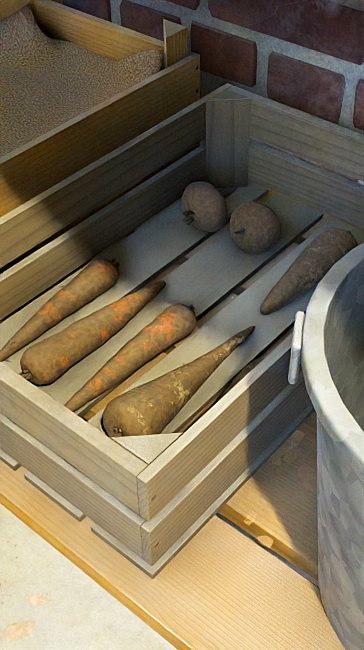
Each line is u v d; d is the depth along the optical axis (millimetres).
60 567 788
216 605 544
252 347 709
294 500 603
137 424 595
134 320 736
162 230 832
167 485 507
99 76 928
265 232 777
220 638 527
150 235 827
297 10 886
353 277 455
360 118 906
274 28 918
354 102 899
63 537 582
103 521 559
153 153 786
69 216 732
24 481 618
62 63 953
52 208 710
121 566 565
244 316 738
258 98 817
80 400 657
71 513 592
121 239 833
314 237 821
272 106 806
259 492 608
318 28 881
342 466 400
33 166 731
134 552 552
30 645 732
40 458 574
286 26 906
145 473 488
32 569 787
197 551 573
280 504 600
